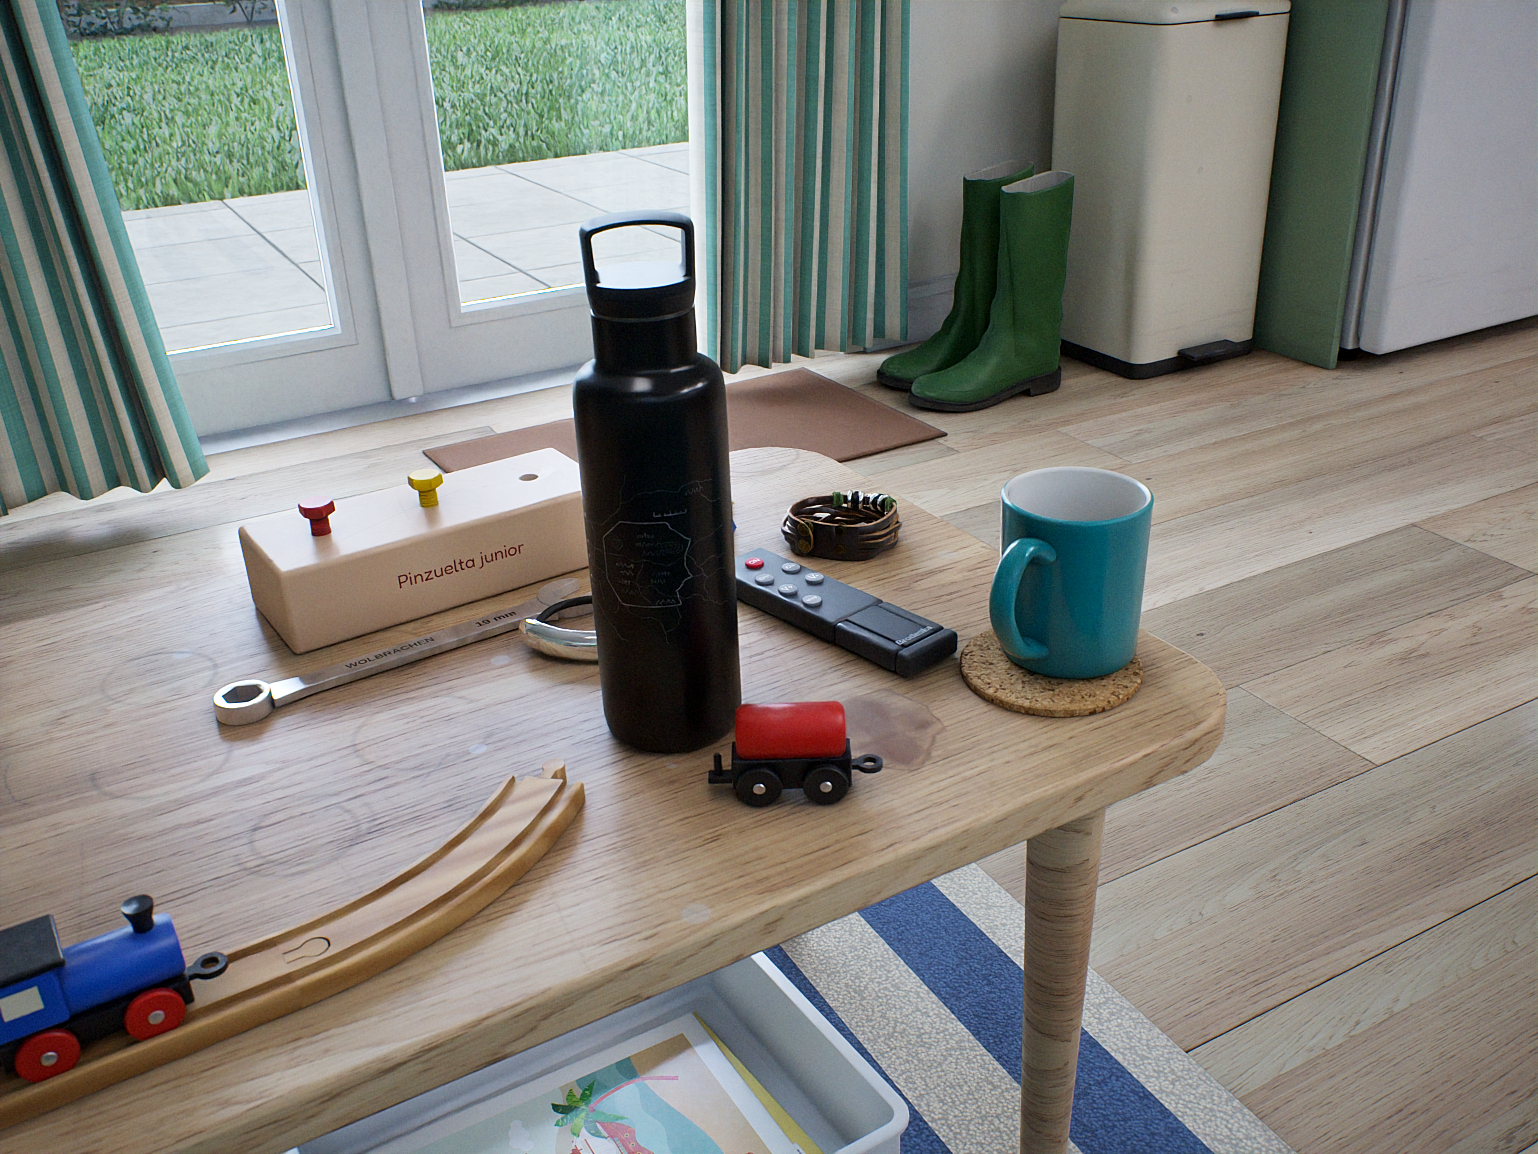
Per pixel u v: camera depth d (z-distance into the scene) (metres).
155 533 2.096
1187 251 2.496
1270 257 2.625
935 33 2.604
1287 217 2.568
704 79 2.331
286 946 0.587
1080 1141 1.018
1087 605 0.744
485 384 2.644
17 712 0.793
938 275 2.808
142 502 2.209
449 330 2.569
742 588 0.873
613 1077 1.065
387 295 2.467
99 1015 0.534
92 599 1.901
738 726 0.670
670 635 0.694
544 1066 1.096
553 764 0.702
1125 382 2.550
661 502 0.663
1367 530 1.944
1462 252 2.504
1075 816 0.703
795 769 0.680
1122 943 1.211
